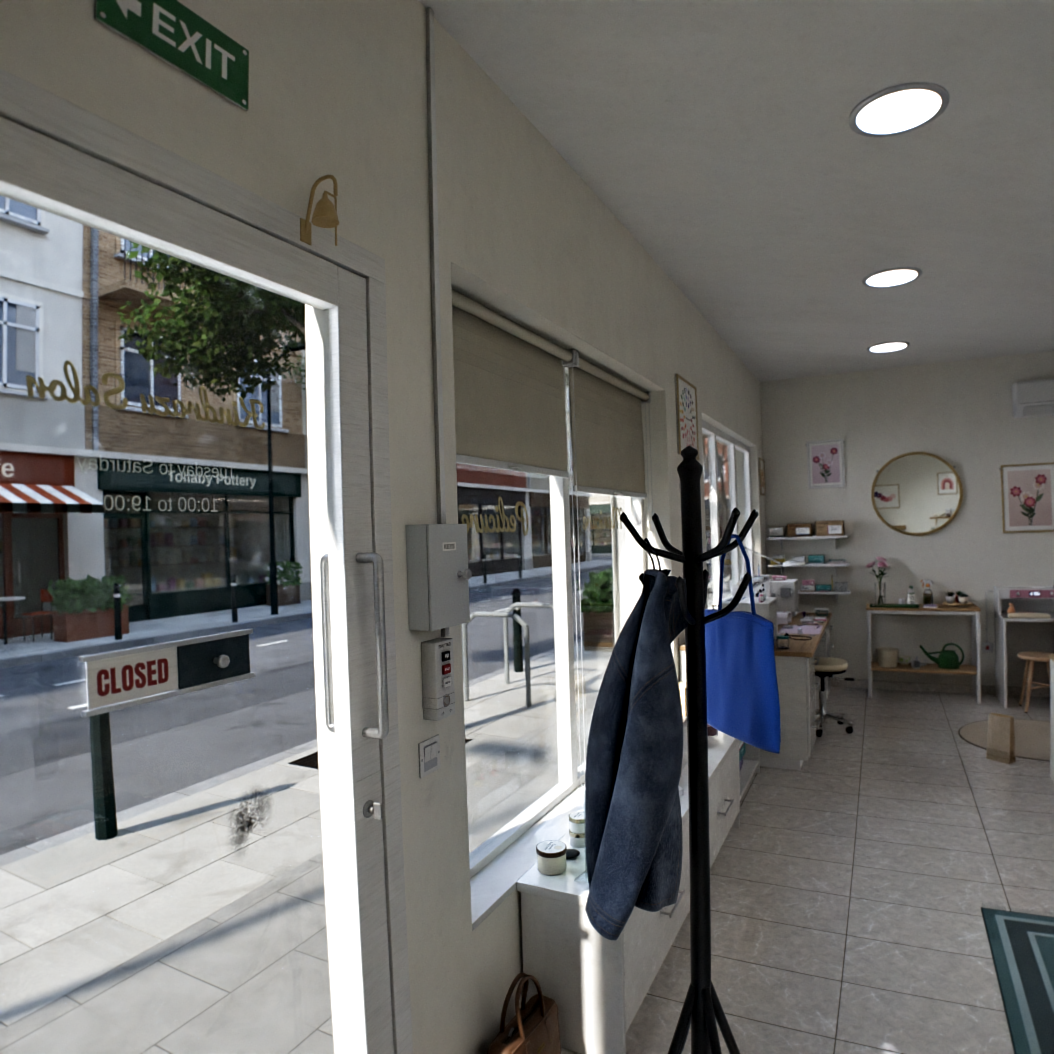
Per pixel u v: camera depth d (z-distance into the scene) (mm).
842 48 1982
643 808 1454
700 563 1569
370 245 1578
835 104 2269
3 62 879
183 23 1126
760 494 6588
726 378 5316
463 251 1941
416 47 1757
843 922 2641
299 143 1382
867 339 5325
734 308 4506
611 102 2255
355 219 1533
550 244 2471
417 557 1652
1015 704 5614
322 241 1433
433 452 1783
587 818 1562
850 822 3557
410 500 1690
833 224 3231
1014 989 2152
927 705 5745
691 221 3187
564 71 2088
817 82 2149
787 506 6766
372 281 1576
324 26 1449
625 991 1972
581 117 2338
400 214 1683
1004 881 2851
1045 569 5789
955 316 4730
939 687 6163
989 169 2691
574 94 2207
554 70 2082
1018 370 5864
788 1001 2200
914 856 3140
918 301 4397
